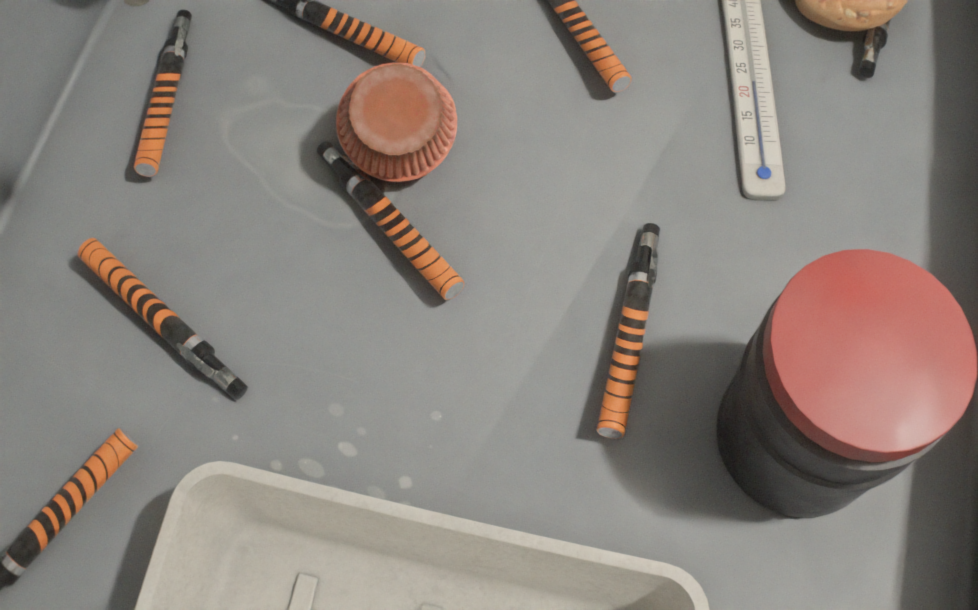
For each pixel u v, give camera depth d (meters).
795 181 0.658
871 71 0.679
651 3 0.719
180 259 0.639
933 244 0.638
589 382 0.603
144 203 0.657
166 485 0.579
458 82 0.692
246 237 0.645
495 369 0.607
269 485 0.514
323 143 0.659
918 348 0.461
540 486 0.578
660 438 0.588
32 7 0.630
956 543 0.559
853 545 0.560
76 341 0.617
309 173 0.664
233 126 0.680
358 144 0.609
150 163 0.640
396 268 0.635
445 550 0.529
